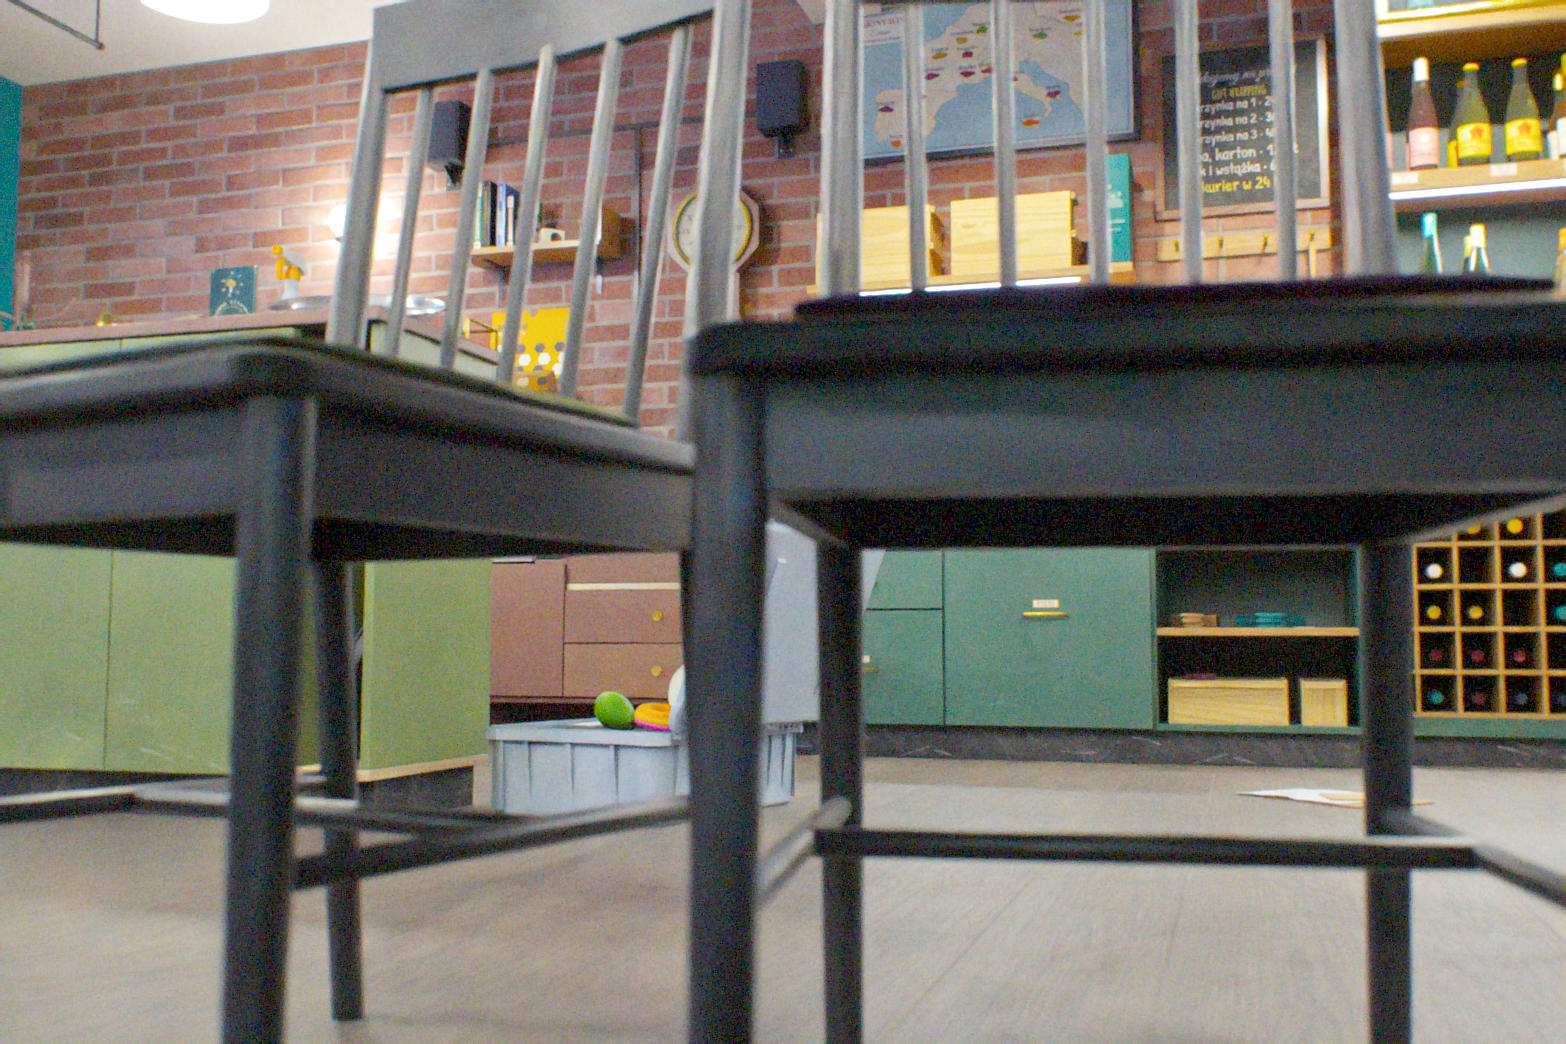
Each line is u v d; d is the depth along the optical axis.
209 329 2.683
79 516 0.792
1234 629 3.906
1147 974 1.427
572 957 1.497
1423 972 1.439
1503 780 3.503
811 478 0.654
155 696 2.659
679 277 5.097
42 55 5.721
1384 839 0.816
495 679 4.680
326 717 1.243
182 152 5.768
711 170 1.105
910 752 4.183
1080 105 4.717
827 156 1.094
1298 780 3.488
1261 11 4.585
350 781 1.248
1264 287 0.655
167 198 5.775
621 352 5.141
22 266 5.456
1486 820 2.697
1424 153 4.136
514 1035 1.198
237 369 0.710
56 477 0.803
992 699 4.057
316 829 2.519
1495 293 0.643
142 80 5.855
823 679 1.048
